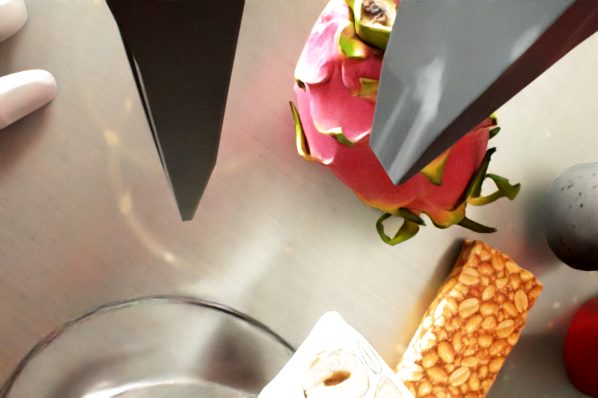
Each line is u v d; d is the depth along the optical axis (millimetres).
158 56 62
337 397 205
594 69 339
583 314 318
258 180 284
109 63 269
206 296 275
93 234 264
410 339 299
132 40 59
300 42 293
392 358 296
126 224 268
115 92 269
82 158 264
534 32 85
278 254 284
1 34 243
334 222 292
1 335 250
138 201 269
